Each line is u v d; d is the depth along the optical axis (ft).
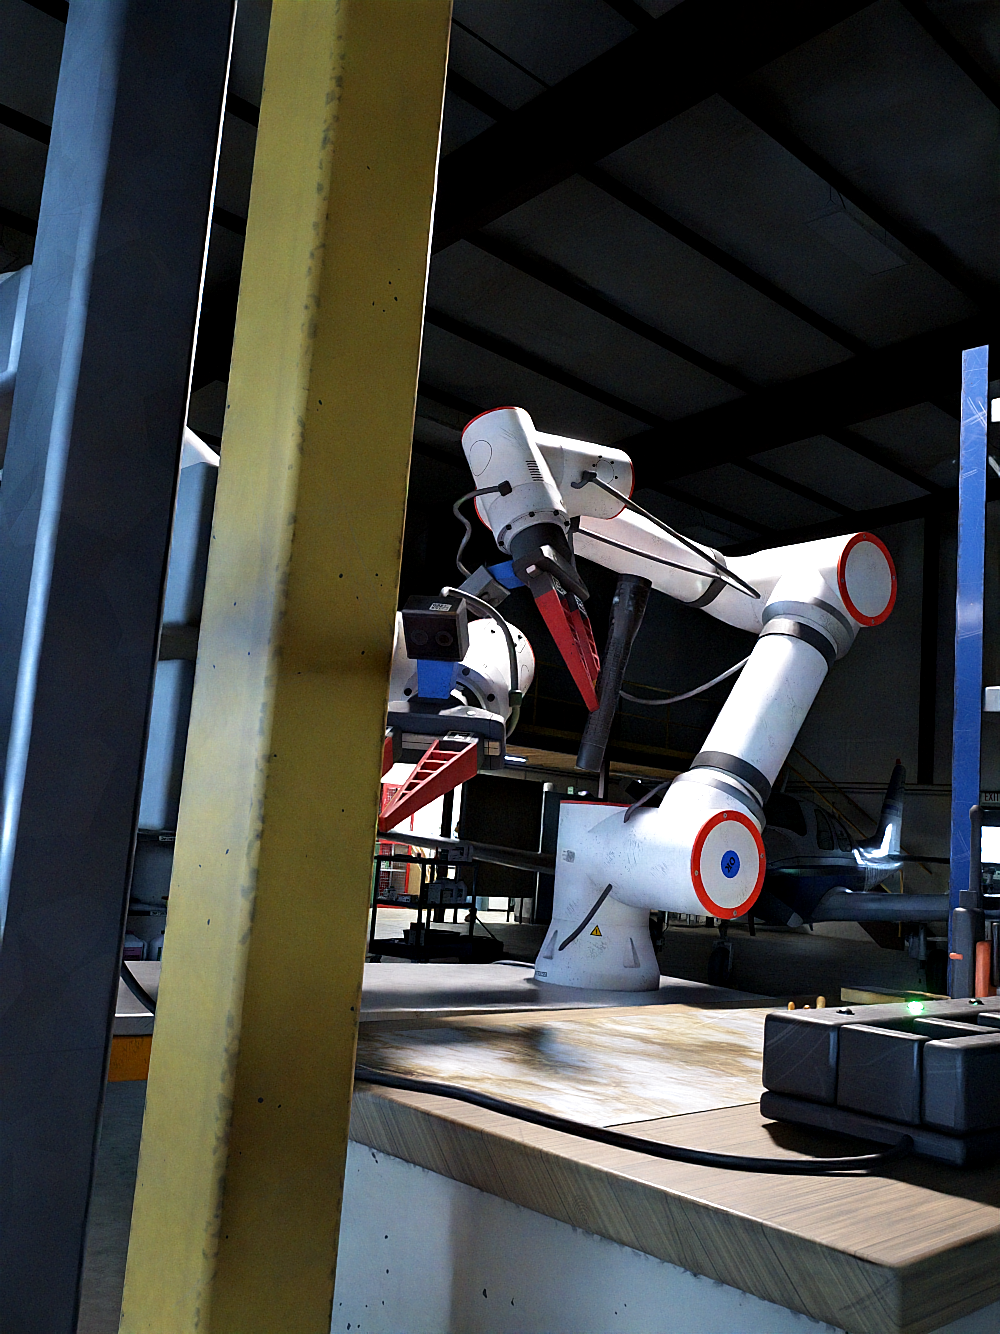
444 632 2.774
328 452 1.844
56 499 0.813
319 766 1.804
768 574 5.031
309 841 1.784
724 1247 1.643
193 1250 1.664
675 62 29.550
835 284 42.146
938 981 34.339
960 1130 1.961
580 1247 1.859
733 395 51.221
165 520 0.867
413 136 1.997
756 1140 2.086
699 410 52.739
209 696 1.866
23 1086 0.777
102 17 0.874
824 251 40.111
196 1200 1.678
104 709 0.828
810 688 4.657
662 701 4.732
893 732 62.547
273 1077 1.722
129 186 0.860
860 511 65.291
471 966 4.922
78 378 0.827
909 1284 1.484
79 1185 0.799
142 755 0.847
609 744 58.285
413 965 4.784
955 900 5.158
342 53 1.902
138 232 0.864
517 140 33.550
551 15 29.887
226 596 1.877
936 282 41.985
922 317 44.327
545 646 71.771
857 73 31.682
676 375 49.368
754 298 43.244
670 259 40.795
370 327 1.913
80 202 0.848
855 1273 1.505
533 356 48.203
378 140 1.944
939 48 30.854
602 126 31.104
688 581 5.026
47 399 0.835
